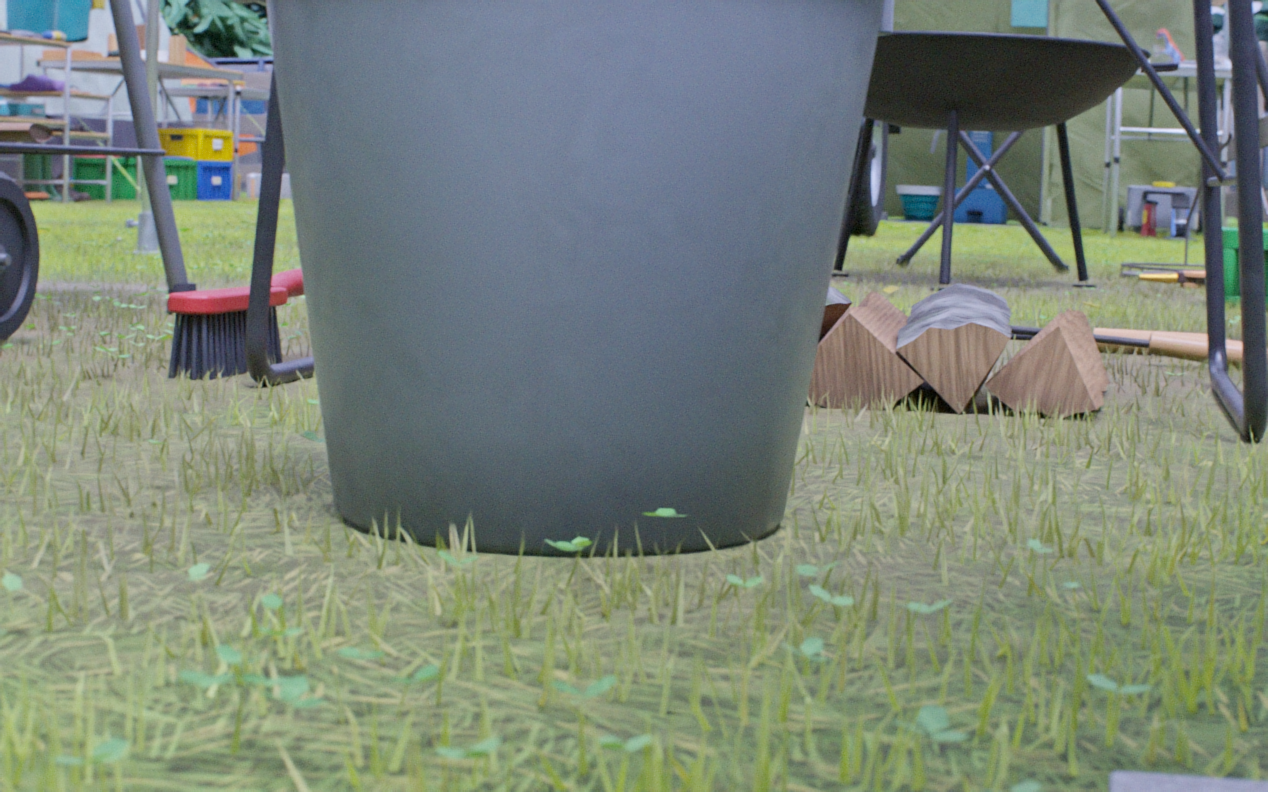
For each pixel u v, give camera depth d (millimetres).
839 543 846
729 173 782
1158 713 582
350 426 831
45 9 8964
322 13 786
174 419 1120
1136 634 690
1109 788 499
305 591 719
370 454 823
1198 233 9755
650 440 796
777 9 775
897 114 3261
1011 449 1104
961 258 4732
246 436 1087
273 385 1415
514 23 749
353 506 843
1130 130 8034
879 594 703
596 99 756
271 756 511
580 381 783
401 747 505
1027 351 1365
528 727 549
